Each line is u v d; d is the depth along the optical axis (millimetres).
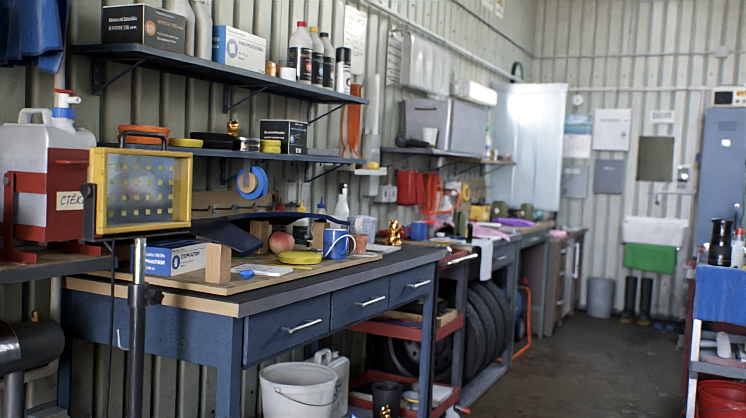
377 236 3536
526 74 6192
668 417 3561
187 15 1916
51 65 1488
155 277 1701
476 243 3399
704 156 5384
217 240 1631
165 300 1658
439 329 2936
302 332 1865
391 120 3657
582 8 6211
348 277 2040
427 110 3647
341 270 2096
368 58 3366
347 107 3205
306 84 2416
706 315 2529
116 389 2046
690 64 5846
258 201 2589
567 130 6282
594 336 5261
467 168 4874
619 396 3856
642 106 6021
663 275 5988
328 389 2473
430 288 2733
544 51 6359
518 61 5922
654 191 5994
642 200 6039
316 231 2366
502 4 5336
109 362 1493
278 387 2411
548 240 5049
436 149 3392
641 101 6014
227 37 2049
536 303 5188
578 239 6260
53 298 1770
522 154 5625
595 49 6163
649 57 5972
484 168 5259
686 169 5872
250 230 2225
